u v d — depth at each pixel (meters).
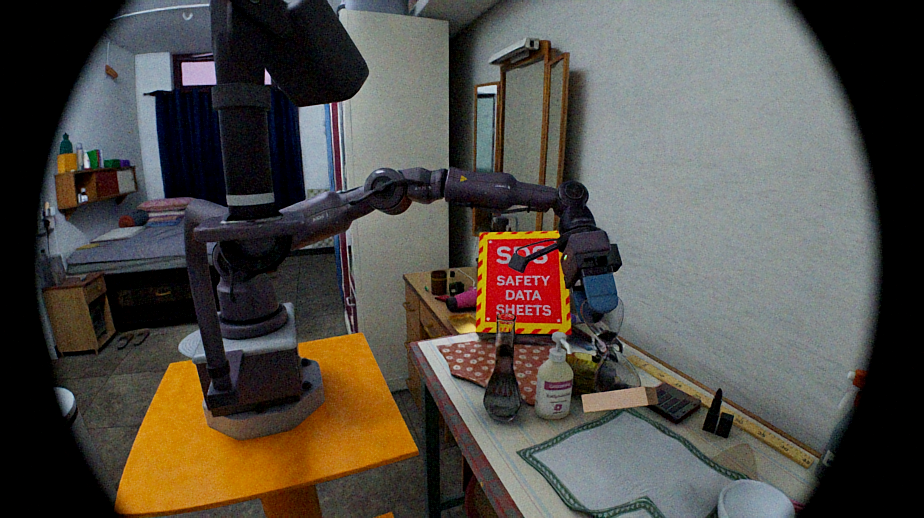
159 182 4.235
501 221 1.160
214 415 0.607
